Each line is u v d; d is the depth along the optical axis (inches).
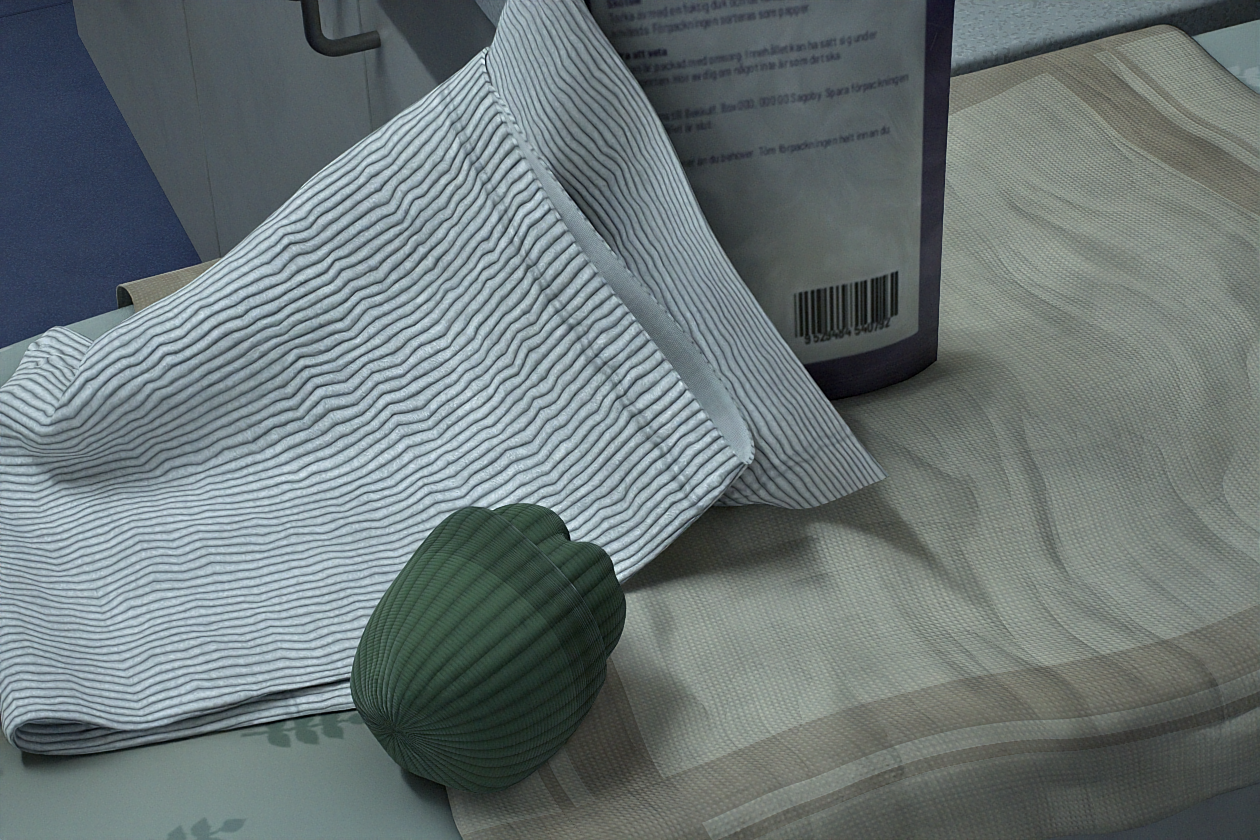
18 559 38.67
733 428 38.29
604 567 35.46
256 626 37.60
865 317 40.36
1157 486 39.23
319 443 39.96
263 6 80.79
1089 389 41.16
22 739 36.10
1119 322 42.21
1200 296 42.64
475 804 35.19
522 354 39.08
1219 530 38.53
